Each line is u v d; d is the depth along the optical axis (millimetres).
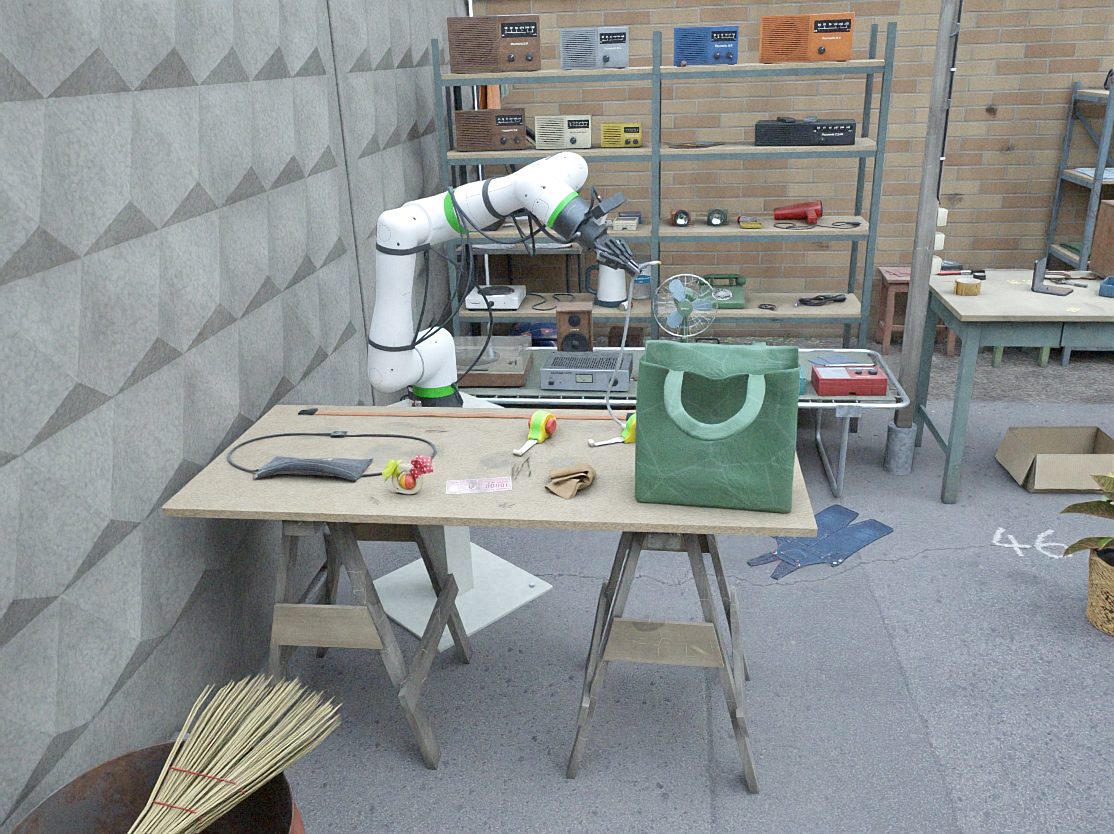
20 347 1637
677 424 1716
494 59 3779
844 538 3241
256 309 2584
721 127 5081
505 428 2338
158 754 1646
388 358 2480
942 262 4990
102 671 1892
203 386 2280
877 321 5290
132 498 1996
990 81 4827
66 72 1746
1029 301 3281
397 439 2294
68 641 1794
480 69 3793
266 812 1673
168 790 1481
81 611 1825
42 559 1712
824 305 4055
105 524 1860
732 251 5329
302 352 2876
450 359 2677
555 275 5515
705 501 1892
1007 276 3629
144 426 2021
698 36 3690
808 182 5132
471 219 2396
